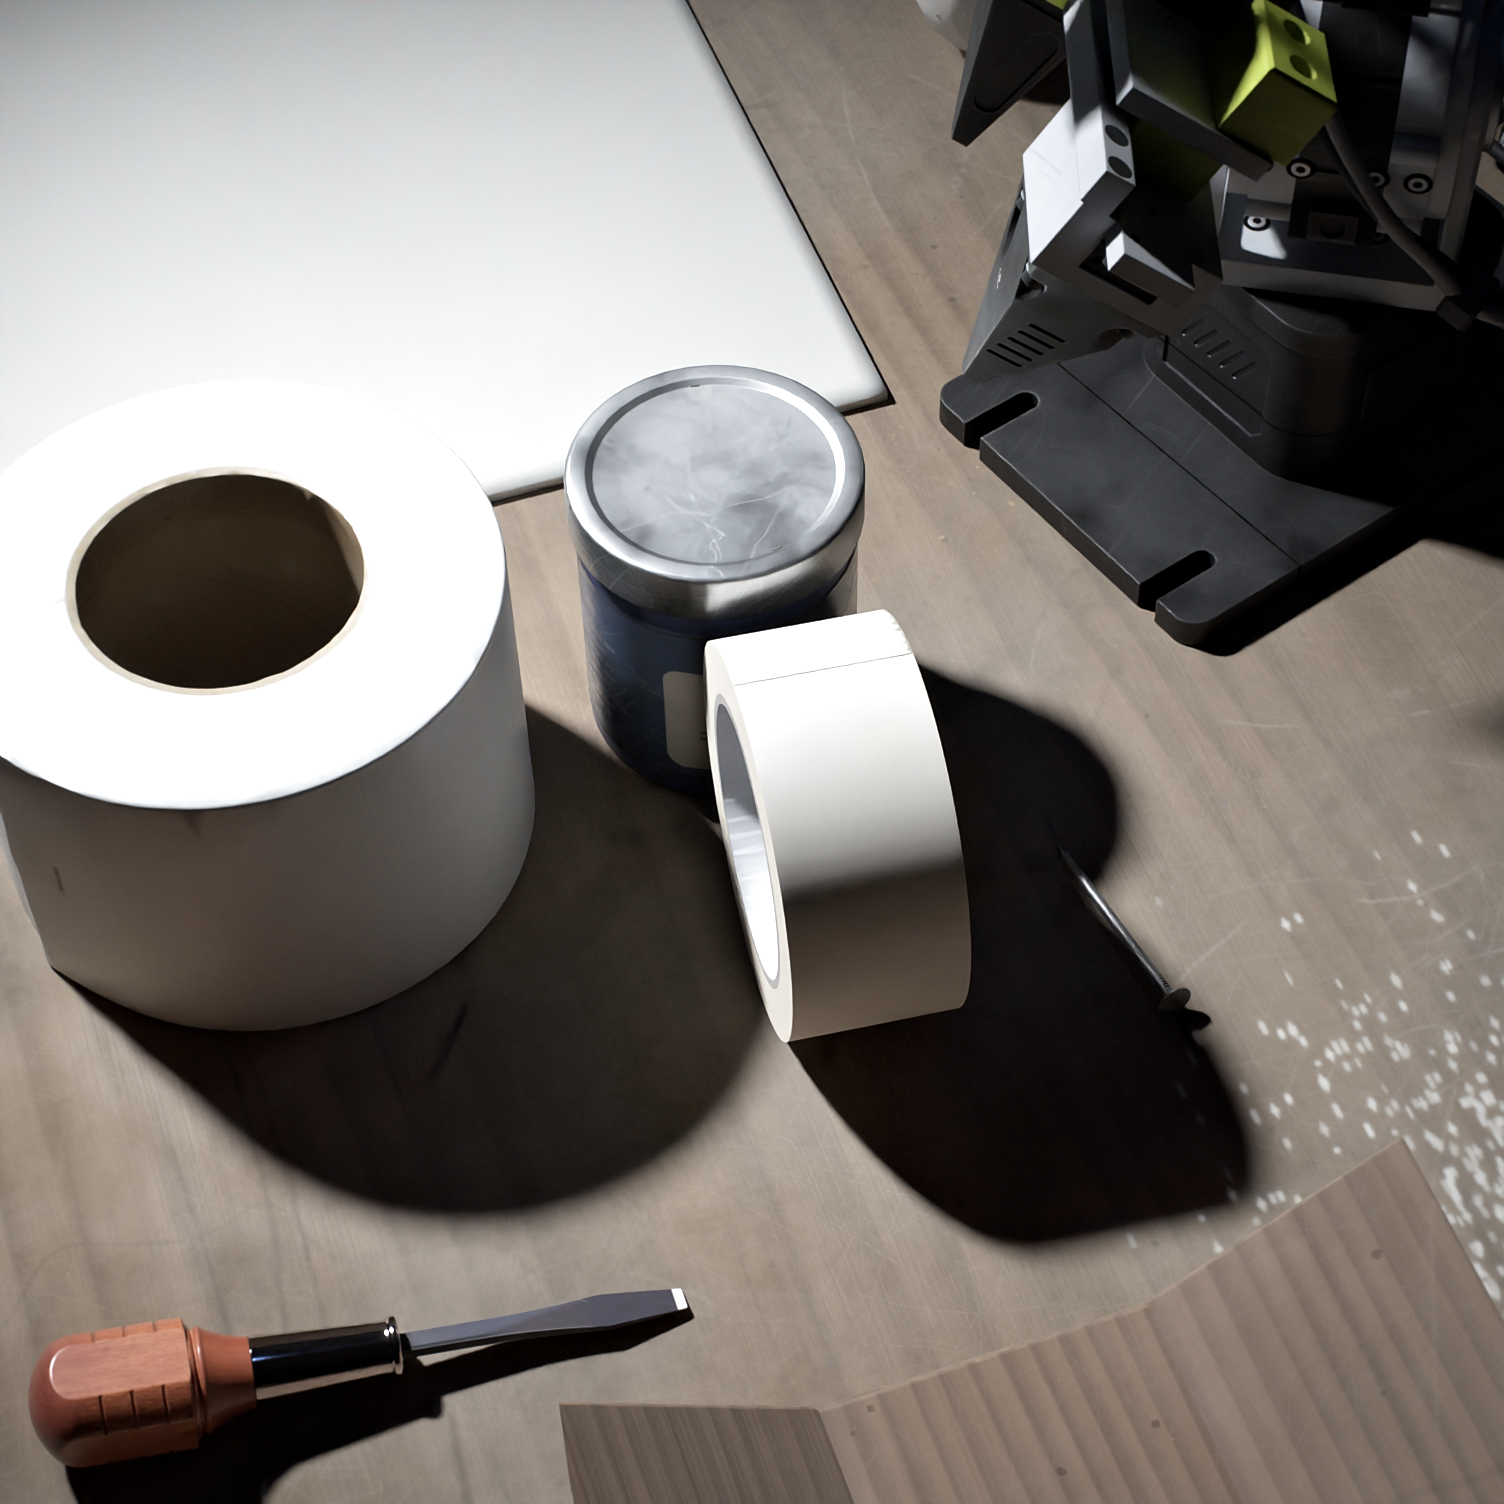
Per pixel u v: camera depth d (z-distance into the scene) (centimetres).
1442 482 101.3
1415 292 96.1
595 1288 84.8
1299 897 92.5
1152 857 93.5
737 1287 84.8
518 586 100.3
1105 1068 89.0
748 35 116.8
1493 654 98.1
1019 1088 88.6
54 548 87.1
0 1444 82.2
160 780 82.2
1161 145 73.7
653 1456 76.5
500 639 86.1
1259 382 99.5
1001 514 102.0
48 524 87.7
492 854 90.3
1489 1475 75.9
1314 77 73.3
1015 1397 81.0
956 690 97.5
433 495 88.2
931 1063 89.1
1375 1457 77.6
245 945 86.6
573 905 92.6
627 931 92.0
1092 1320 82.4
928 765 82.3
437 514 87.8
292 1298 84.7
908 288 108.4
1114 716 96.8
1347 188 91.5
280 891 84.9
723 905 92.6
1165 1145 87.4
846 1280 84.9
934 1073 88.9
